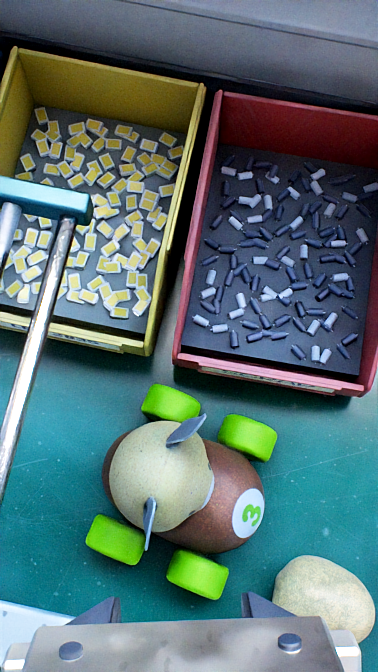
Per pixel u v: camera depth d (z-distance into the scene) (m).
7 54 0.496
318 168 0.457
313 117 0.416
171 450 0.346
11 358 0.444
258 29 0.397
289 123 0.426
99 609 0.258
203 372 0.423
